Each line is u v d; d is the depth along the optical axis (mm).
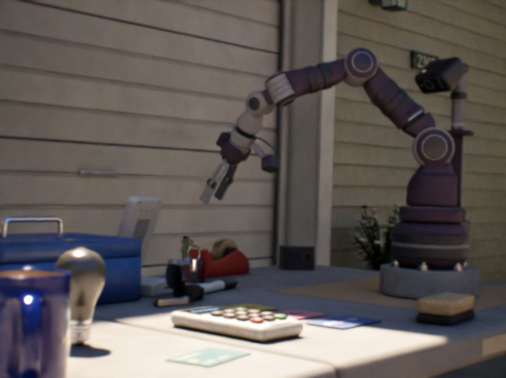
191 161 4087
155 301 1286
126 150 3784
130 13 3777
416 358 1020
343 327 1126
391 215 5019
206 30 4137
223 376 832
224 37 4233
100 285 958
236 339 1031
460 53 5588
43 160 3459
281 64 4549
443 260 1454
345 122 4647
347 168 4674
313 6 4454
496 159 6036
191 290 1344
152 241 3915
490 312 1321
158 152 3927
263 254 4506
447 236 1450
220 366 877
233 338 1037
